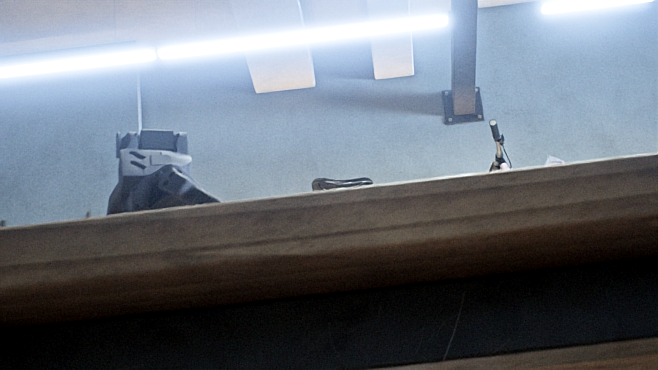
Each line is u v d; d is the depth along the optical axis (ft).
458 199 2.618
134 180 4.032
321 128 22.139
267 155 22.024
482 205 2.610
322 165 21.892
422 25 19.104
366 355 2.736
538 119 21.936
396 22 18.998
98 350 2.778
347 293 2.788
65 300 2.690
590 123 21.847
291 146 22.055
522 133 21.863
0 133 22.208
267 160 21.991
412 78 22.366
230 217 2.637
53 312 2.747
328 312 2.775
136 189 4.000
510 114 22.003
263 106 22.360
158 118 22.409
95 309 2.754
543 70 22.258
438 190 2.628
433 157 21.812
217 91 22.521
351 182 20.465
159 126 22.353
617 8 22.592
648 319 2.724
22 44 22.476
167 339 2.777
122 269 2.612
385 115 22.148
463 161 21.751
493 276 2.781
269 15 20.233
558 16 22.611
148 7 21.803
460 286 2.776
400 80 22.367
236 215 2.637
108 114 22.204
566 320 2.734
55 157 21.978
